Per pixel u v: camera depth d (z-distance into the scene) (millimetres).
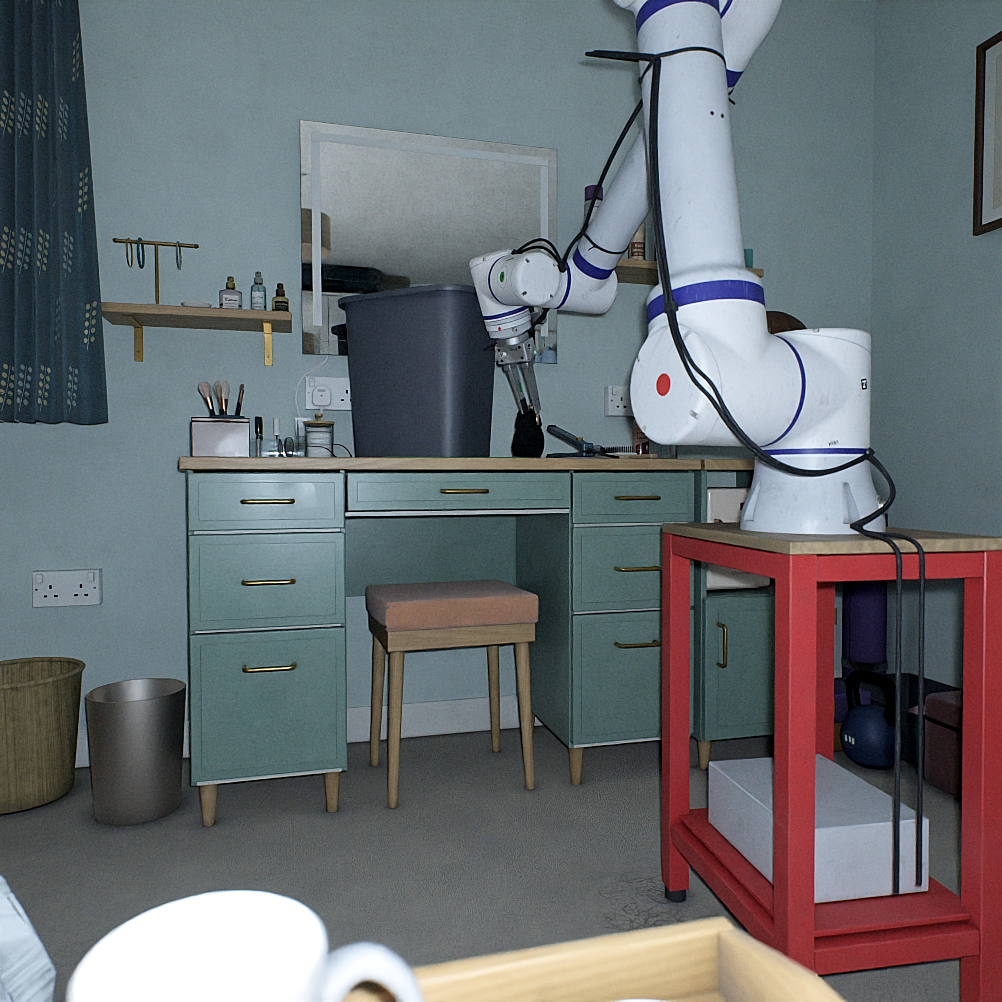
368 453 1855
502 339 1677
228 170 2000
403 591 1831
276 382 2044
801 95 2430
